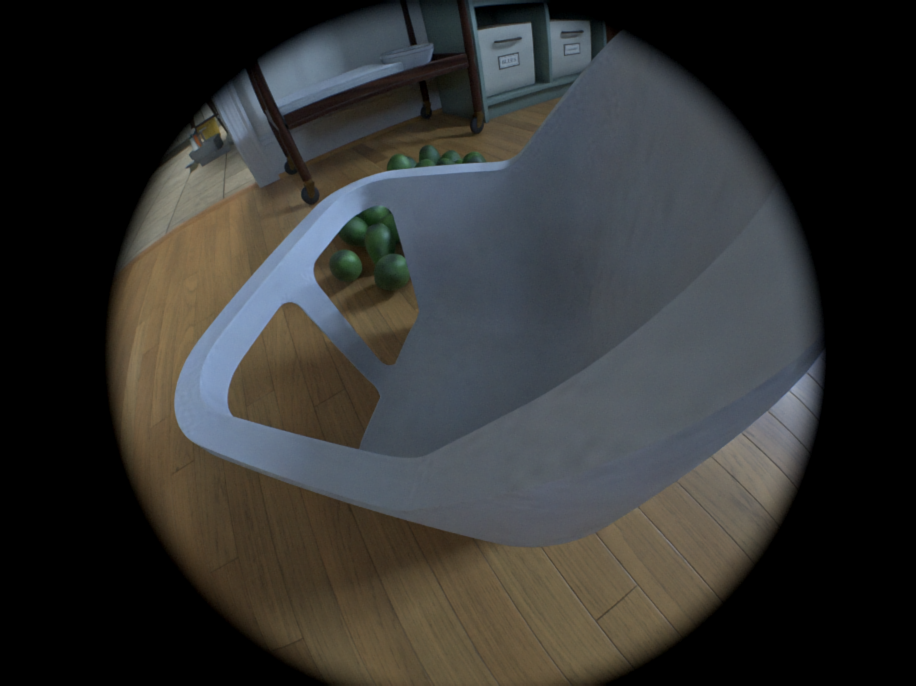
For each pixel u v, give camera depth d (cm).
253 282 29.0
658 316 6.2
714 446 5.9
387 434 43.1
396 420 44.2
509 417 9.6
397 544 34.9
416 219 41.9
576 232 36.6
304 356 55.8
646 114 19.1
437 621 29.6
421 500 12.5
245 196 118.8
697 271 11.0
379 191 39.5
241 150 108.1
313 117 81.0
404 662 27.5
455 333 52.1
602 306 29.1
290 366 54.9
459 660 27.1
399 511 14.1
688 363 5.1
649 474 6.4
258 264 80.0
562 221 36.9
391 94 123.6
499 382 45.2
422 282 49.7
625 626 26.4
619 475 6.2
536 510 8.6
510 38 102.9
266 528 38.0
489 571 31.8
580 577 30.0
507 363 46.9
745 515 29.7
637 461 5.6
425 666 27.0
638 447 5.2
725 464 33.5
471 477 9.9
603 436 6.0
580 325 43.8
